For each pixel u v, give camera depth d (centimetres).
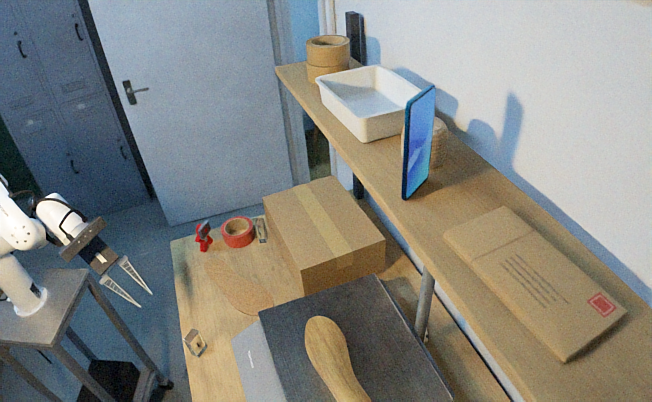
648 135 41.2
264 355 89.4
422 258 52.8
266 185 277.2
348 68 96.1
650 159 41.7
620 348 38.1
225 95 230.1
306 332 85.2
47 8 195.8
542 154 59.8
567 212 57.8
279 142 260.5
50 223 84.9
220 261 123.9
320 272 105.5
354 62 106.4
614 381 35.3
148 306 220.3
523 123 62.0
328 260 104.1
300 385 80.8
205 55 212.4
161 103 220.1
